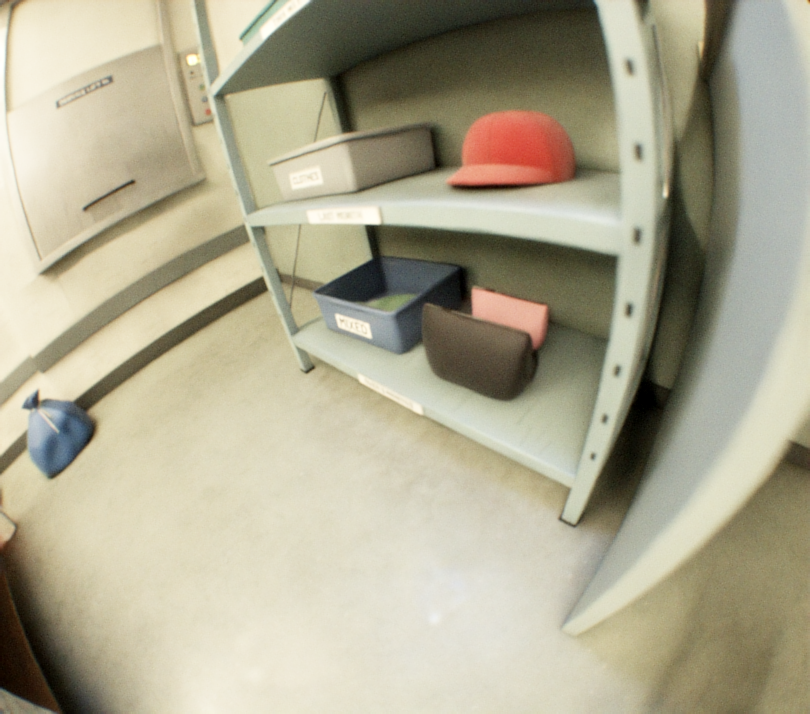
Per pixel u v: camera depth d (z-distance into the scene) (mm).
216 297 1609
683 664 249
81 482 816
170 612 476
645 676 266
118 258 1164
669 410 516
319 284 1555
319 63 607
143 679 329
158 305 1389
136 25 652
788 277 69
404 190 519
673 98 326
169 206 1264
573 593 433
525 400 626
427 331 700
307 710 332
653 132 177
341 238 1248
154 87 912
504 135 401
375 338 842
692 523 141
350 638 444
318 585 533
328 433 853
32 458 787
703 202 401
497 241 803
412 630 445
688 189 411
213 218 1452
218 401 1054
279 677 383
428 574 526
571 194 355
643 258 249
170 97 997
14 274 762
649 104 164
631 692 254
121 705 253
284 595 520
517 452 543
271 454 825
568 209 298
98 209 987
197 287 1516
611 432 377
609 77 385
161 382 1247
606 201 317
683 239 472
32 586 437
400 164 652
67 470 876
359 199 526
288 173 697
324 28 393
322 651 426
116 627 418
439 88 633
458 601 474
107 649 363
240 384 1109
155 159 1095
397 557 563
